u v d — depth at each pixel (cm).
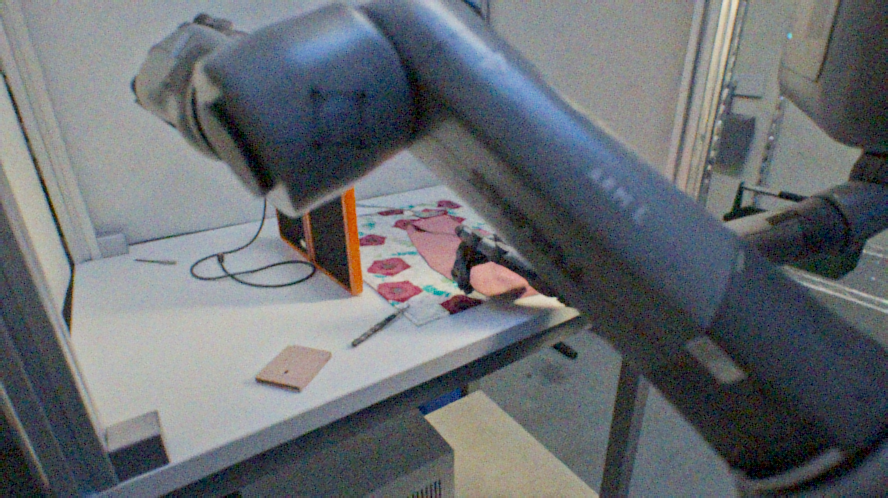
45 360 34.8
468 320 64.4
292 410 49.1
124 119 82.4
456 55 19.7
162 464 42.7
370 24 19.6
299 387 51.3
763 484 16.6
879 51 25.8
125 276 77.0
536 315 65.5
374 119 19.7
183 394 51.4
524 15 101.4
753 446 17.8
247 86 17.3
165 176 88.7
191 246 87.9
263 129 17.3
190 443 45.2
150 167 87.0
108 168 83.5
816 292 194.4
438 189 119.2
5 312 33.3
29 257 32.8
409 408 59.0
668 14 76.1
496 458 126.2
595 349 209.1
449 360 58.7
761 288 16.5
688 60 70.9
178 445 45.0
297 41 18.3
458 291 70.8
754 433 17.3
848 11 27.1
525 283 68.7
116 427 42.2
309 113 18.0
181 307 68.0
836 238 55.4
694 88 72.0
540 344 69.8
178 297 70.6
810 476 15.4
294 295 70.9
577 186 17.9
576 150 18.3
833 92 28.2
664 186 18.2
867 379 15.2
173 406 49.8
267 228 95.8
